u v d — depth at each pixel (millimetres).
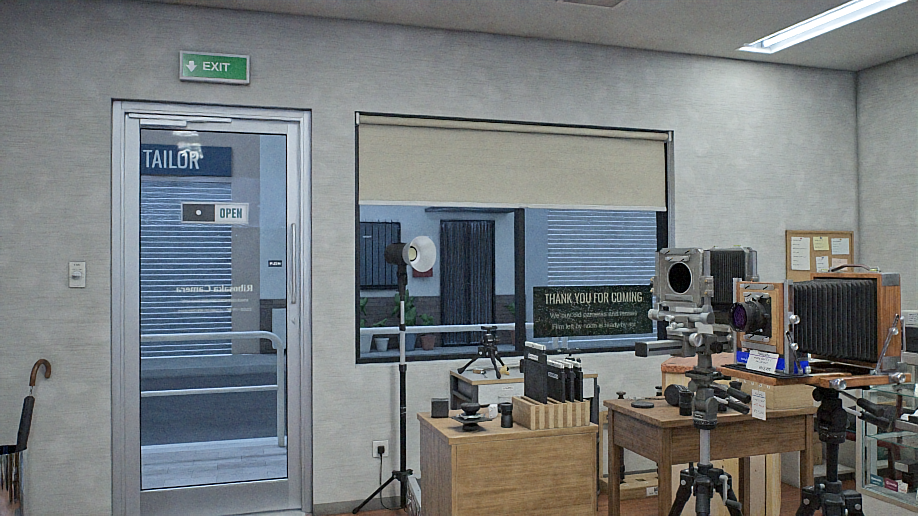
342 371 3771
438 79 3953
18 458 3116
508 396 3582
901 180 4522
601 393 4227
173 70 3540
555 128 4181
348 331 3784
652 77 4364
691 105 4445
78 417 3388
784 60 4584
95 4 3435
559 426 2162
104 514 3415
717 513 3018
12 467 3091
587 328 4332
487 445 2087
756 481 2952
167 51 3532
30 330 3332
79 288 3398
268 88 3678
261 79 3668
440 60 3958
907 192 4481
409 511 3284
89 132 3421
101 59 3441
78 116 3407
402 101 3890
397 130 3941
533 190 4175
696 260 1938
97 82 3434
